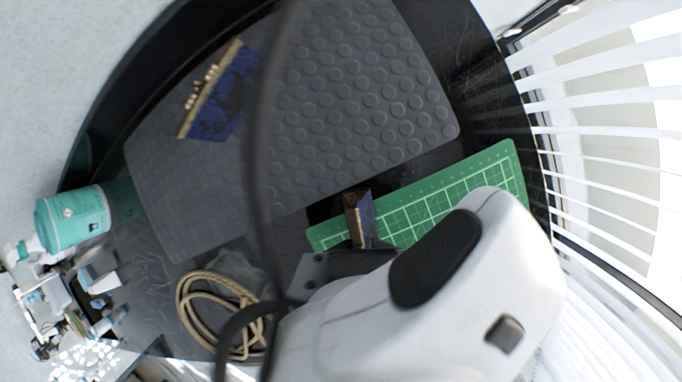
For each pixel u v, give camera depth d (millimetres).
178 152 262
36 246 164
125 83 188
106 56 143
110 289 335
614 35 692
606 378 350
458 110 221
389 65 218
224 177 261
